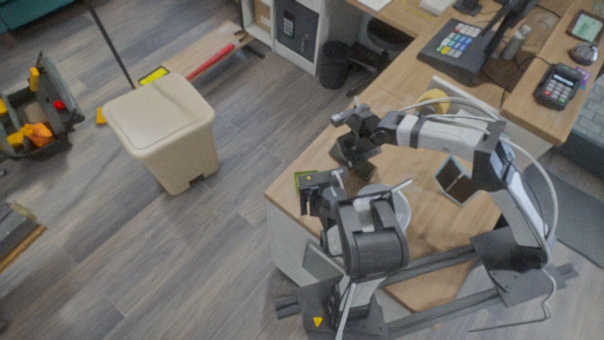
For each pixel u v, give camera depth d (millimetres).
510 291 869
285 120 2307
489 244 941
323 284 857
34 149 2051
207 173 2026
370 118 867
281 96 2414
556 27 1214
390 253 494
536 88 1029
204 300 1698
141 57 2515
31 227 1510
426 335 1685
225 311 1679
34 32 2571
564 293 1838
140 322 1629
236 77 2478
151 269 1756
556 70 1032
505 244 944
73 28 2621
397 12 1787
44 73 2163
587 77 1087
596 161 2177
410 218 1016
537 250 783
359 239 501
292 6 2209
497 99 1291
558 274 911
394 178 1083
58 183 1963
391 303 963
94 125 2182
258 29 2674
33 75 2015
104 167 2035
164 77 1731
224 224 1905
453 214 1032
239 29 2479
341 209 546
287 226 1111
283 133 2251
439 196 1061
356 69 2604
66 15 2690
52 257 1753
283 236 1233
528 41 1482
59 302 1650
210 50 2348
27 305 1634
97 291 1686
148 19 2733
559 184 2185
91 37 2585
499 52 1431
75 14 2704
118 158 2072
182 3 2864
